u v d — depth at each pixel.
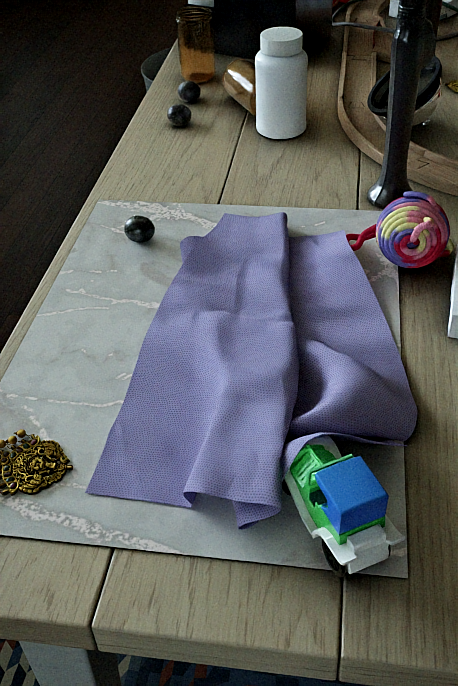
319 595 0.409
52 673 0.556
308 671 0.397
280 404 0.474
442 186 0.719
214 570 0.424
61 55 2.563
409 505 0.451
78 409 0.522
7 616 0.408
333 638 0.391
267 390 0.486
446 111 0.856
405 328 0.574
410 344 0.560
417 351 0.554
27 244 1.686
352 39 1.023
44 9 2.948
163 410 0.516
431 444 0.486
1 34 2.749
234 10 0.969
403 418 0.483
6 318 1.488
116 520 0.450
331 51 1.009
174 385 0.534
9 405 0.527
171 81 0.955
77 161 1.976
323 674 0.397
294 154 0.793
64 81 2.390
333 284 0.613
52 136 2.095
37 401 0.529
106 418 0.514
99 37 2.682
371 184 0.740
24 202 1.827
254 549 0.431
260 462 0.439
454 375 0.533
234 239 0.665
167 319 0.588
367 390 0.488
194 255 0.642
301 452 0.440
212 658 0.404
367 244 0.659
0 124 2.168
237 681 0.923
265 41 0.762
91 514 0.454
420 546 0.430
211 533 0.441
